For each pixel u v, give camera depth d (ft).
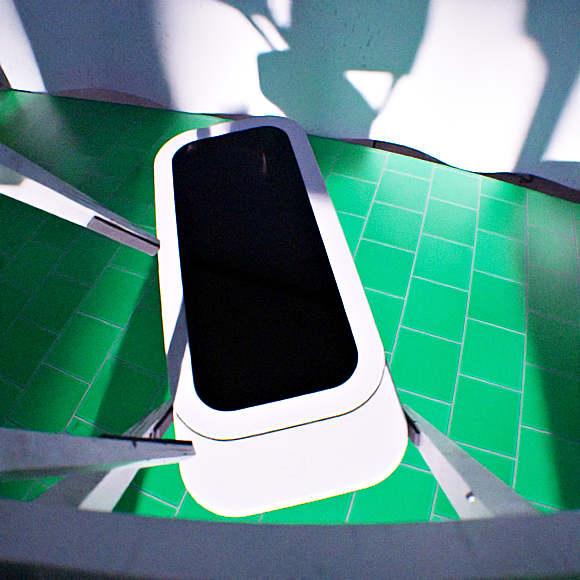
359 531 0.198
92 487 0.322
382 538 0.192
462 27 1.104
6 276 1.217
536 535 0.186
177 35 1.407
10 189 0.412
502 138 1.326
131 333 1.097
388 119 1.471
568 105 1.195
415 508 0.842
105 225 0.491
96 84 1.851
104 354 1.062
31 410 0.972
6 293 1.179
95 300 1.159
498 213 1.332
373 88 1.378
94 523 0.194
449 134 1.389
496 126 1.287
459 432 0.933
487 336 1.074
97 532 0.187
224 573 0.166
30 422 0.954
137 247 0.539
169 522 0.201
